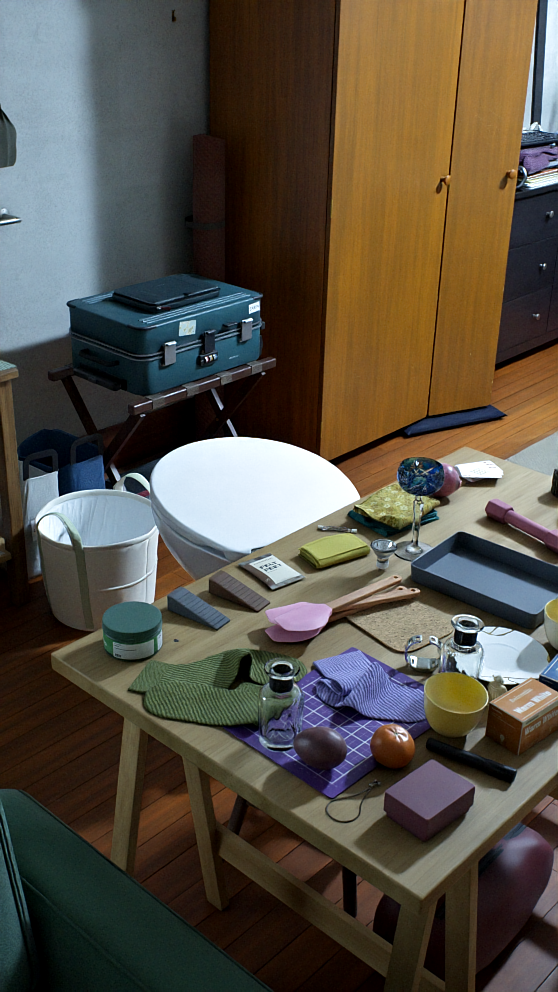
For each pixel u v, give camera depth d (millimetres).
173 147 3915
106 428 4096
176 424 4346
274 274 3975
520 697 1640
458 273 4349
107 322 3430
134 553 3114
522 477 2468
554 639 1832
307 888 2042
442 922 2050
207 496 2711
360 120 3674
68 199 3656
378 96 3702
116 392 4086
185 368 3523
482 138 4145
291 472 2843
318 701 1716
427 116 3933
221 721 1662
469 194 4221
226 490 2741
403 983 1588
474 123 4103
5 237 3524
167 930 1491
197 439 4295
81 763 2688
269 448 2974
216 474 2820
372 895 2337
